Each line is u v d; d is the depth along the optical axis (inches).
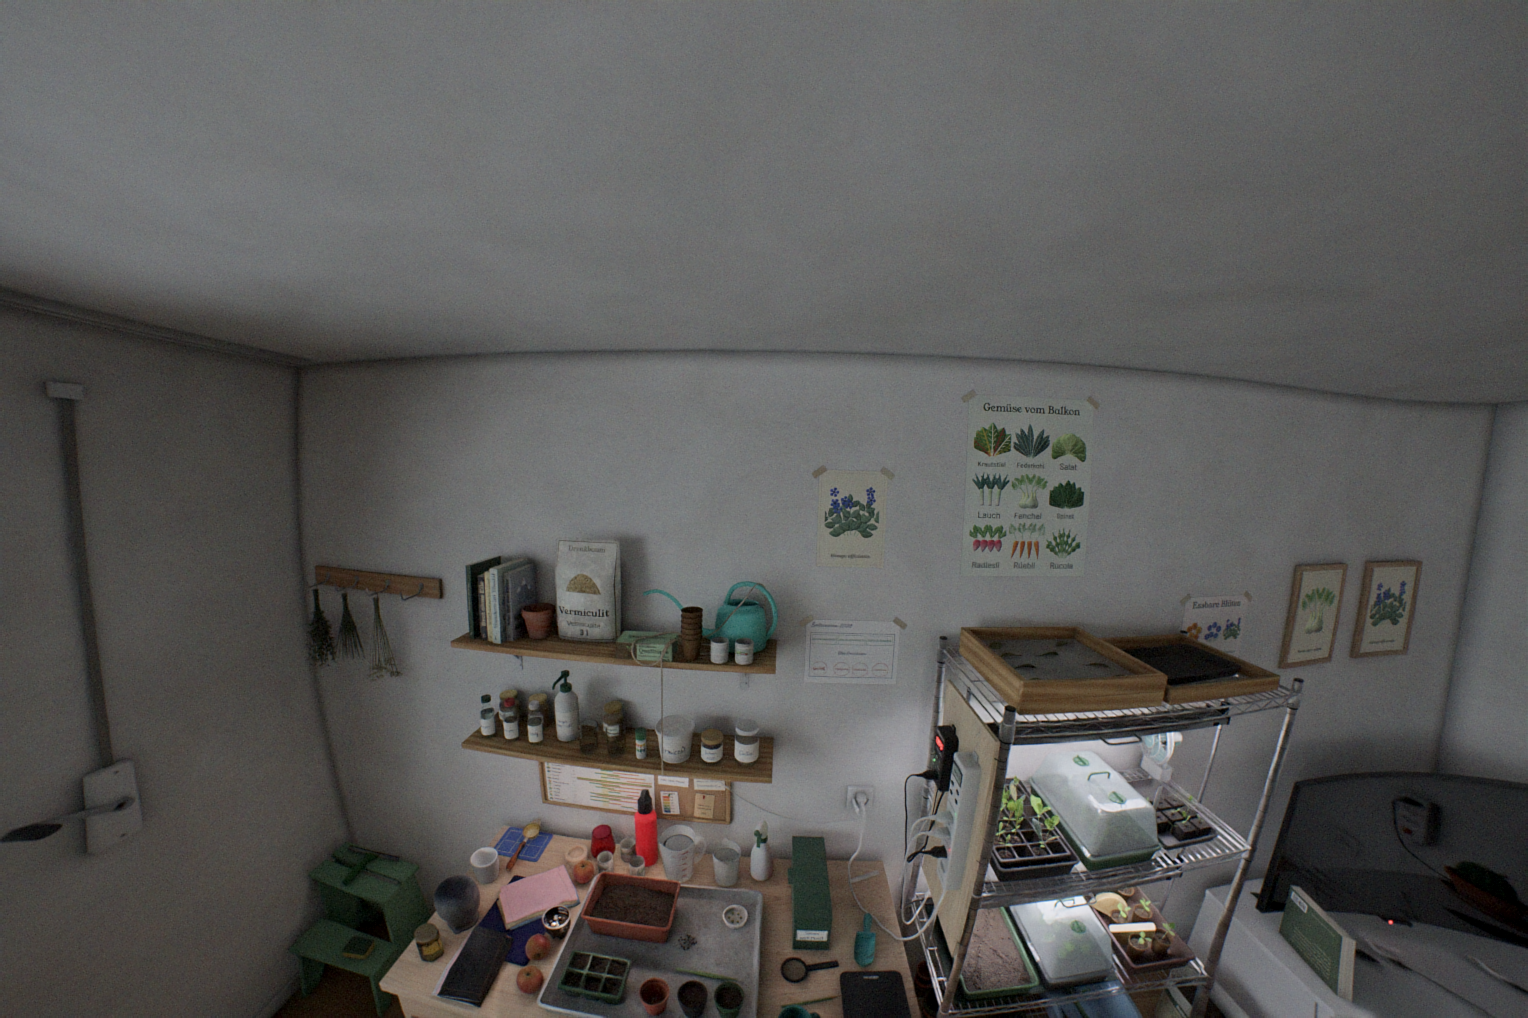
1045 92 13.04
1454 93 10.23
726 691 53.96
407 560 55.24
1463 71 9.75
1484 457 46.77
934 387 50.89
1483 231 15.53
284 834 47.13
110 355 31.74
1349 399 47.65
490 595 47.90
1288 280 22.17
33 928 29.41
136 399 33.92
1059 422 50.32
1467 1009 37.21
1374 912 41.69
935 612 52.23
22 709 27.99
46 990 30.31
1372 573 47.78
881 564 52.21
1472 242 16.19
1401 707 49.30
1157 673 35.23
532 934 39.75
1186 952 36.42
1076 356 46.34
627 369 52.48
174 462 38.06
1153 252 22.63
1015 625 51.84
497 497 54.11
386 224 21.82
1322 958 37.43
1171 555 50.40
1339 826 41.31
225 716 42.19
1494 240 16.10
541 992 32.25
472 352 51.97
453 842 57.52
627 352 52.38
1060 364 49.99
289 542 54.25
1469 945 41.81
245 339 39.85
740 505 52.68
